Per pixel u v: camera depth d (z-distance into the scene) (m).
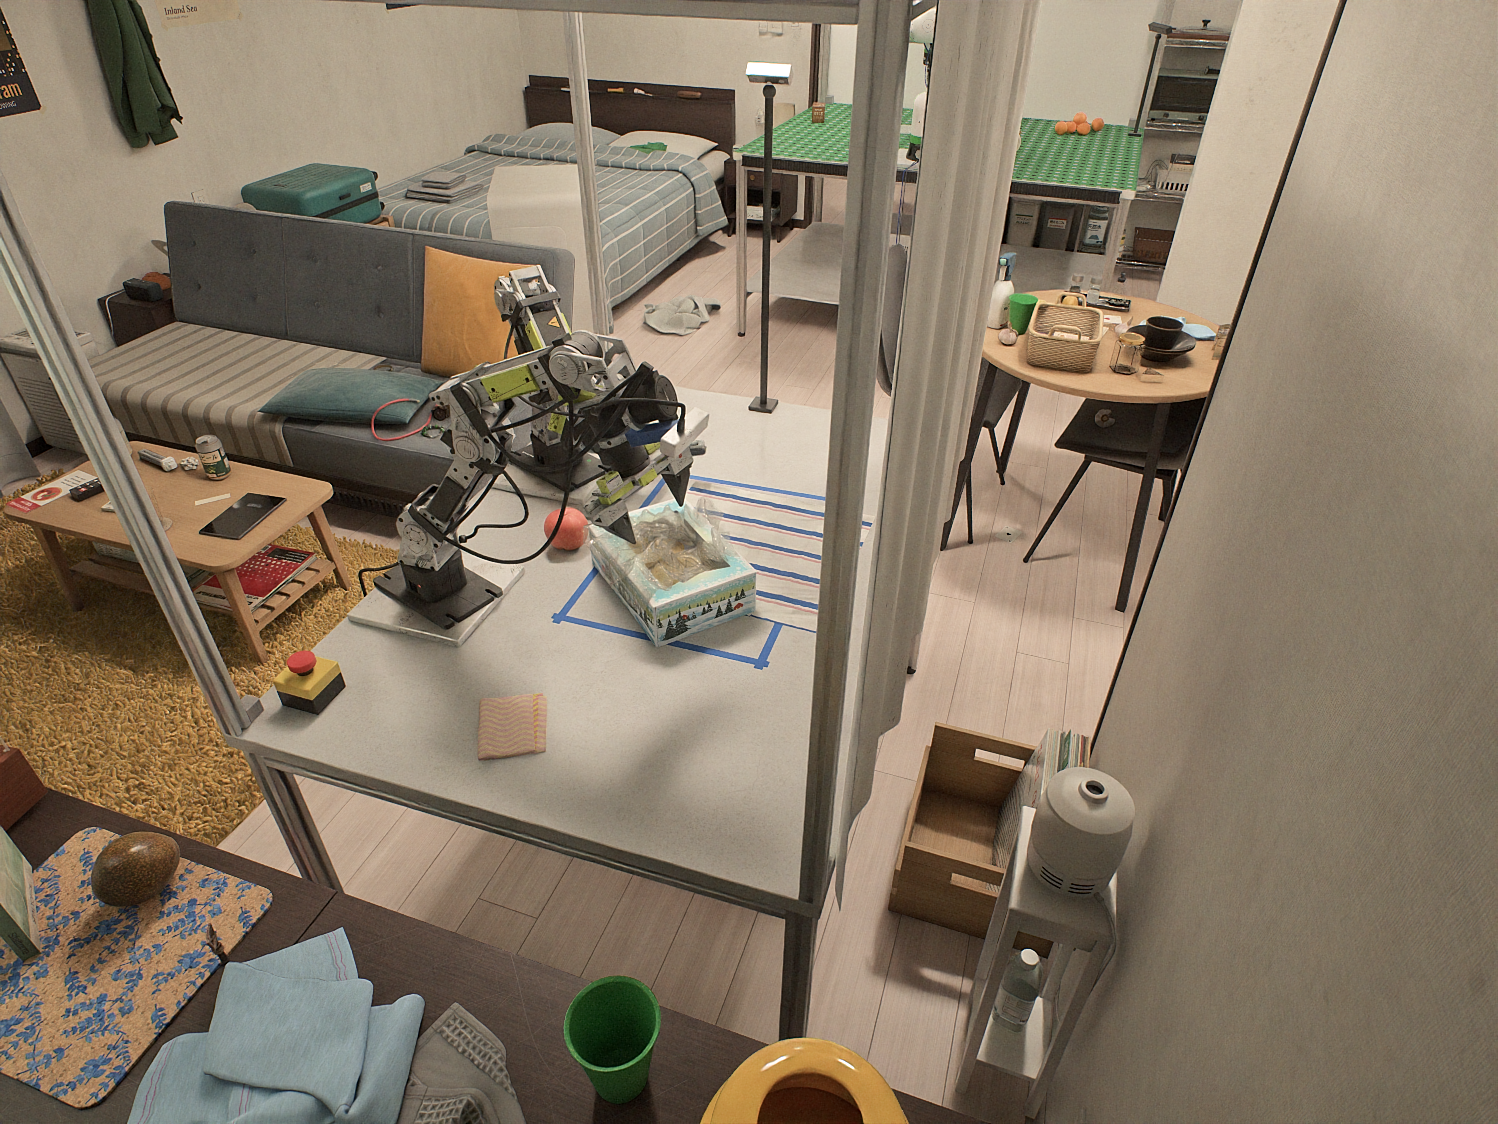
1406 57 0.904
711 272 5.305
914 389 0.886
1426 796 0.569
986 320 1.867
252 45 4.080
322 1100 0.810
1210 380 2.504
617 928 1.952
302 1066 0.847
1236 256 3.309
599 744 1.364
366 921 0.989
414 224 4.532
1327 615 0.799
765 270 2.048
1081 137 4.339
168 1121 0.822
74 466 3.479
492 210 3.356
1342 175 1.040
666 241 5.018
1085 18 4.384
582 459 1.984
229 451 3.081
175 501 2.576
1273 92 3.006
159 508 2.546
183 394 3.087
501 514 1.862
